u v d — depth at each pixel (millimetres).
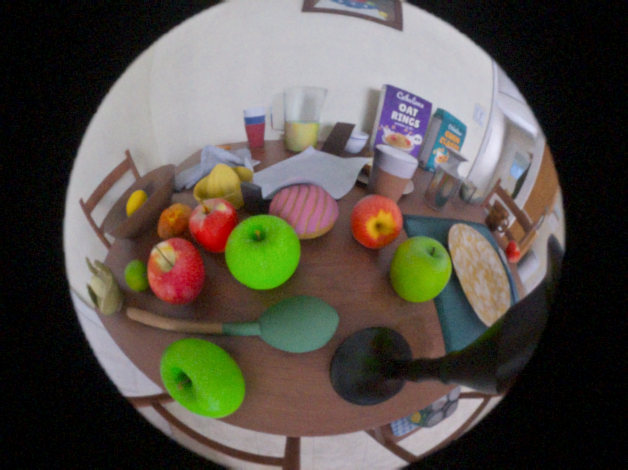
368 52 271
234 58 268
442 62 181
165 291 94
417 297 132
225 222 164
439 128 367
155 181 256
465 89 237
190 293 114
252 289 167
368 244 190
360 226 184
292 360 120
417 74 297
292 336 124
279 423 66
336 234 235
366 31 179
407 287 137
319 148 501
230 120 497
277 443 224
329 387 101
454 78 223
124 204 183
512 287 145
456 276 188
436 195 299
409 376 55
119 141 182
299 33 213
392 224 173
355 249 219
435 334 132
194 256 127
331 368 112
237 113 478
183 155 576
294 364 117
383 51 251
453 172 242
